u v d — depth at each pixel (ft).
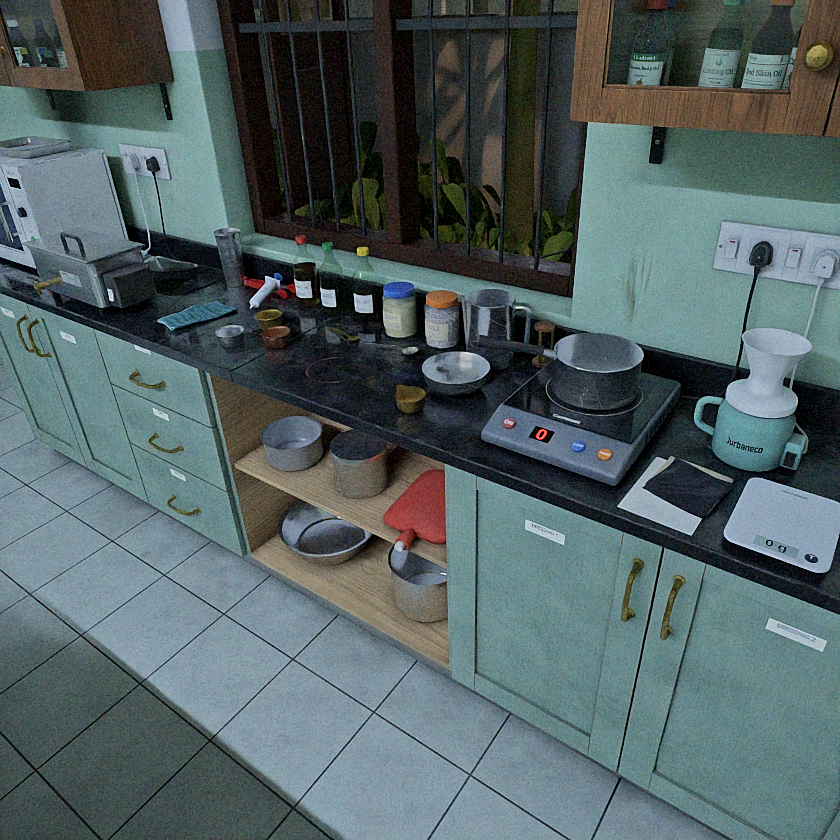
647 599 4.025
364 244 6.540
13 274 7.519
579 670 4.728
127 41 6.094
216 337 5.876
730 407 3.931
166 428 6.746
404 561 6.534
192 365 5.610
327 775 5.343
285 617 6.740
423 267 6.254
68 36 5.713
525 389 4.522
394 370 5.227
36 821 5.119
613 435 4.014
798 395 4.374
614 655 4.412
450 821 5.010
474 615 5.119
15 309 7.690
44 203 7.051
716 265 4.341
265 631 6.598
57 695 6.062
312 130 7.477
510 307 4.915
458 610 5.212
